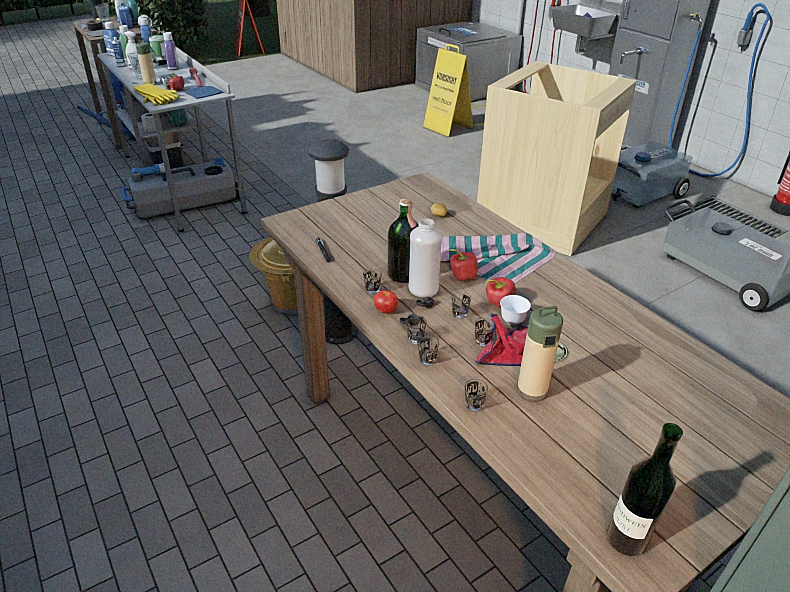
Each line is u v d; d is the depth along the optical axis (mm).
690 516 1153
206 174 3640
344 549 1913
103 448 2222
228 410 2384
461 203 2173
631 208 3767
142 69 3308
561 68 3423
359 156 4354
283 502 2050
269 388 2484
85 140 4582
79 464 2161
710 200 3908
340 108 5158
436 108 4686
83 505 2024
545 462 1258
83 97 5392
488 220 2076
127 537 1932
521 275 1808
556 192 3176
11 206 3727
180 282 3081
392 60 5529
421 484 2115
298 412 2381
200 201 3672
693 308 2944
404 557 1893
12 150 4434
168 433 2285
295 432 2299
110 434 2276
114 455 2197
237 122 4883
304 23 5894
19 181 4012
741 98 3888
